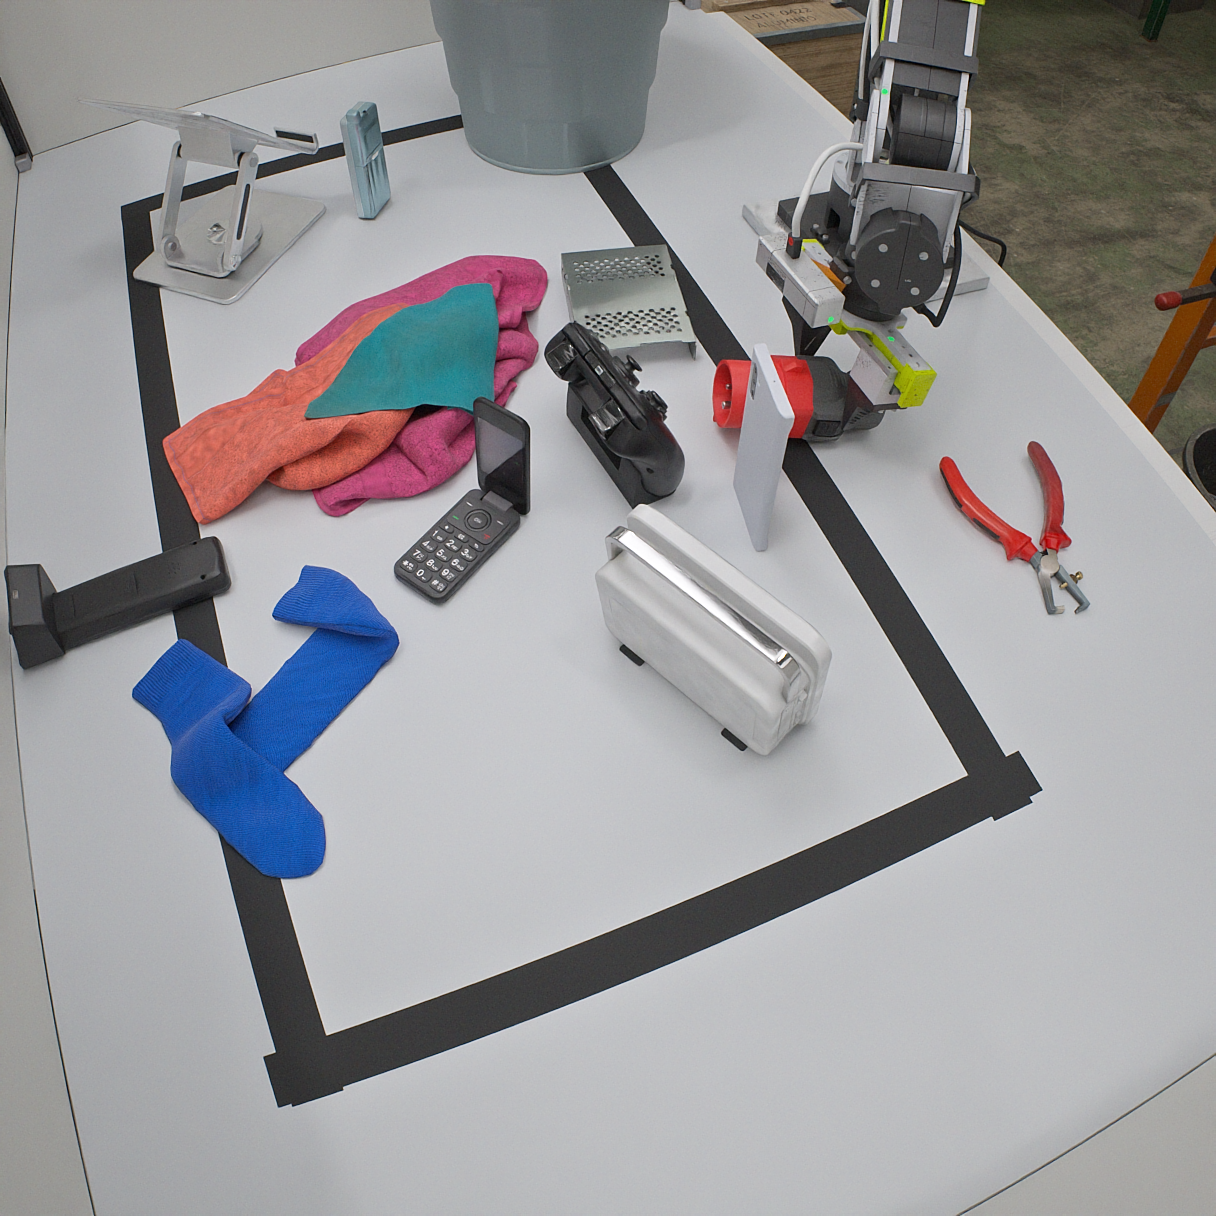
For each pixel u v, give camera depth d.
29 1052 0.535
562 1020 0.601
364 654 0.735
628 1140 0.560
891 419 0.876
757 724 0.646
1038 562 0.778
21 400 0.901
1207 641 0.749
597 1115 0.569
